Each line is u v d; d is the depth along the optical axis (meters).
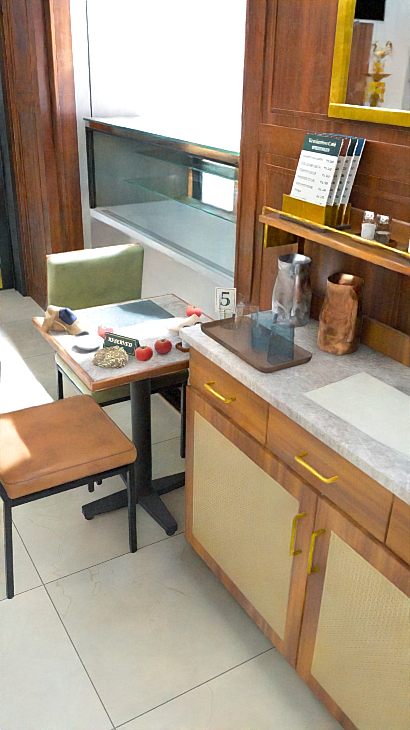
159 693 1.795
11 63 3.984
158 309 2.456
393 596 1.331
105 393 2.490
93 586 2.158
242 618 2.046
